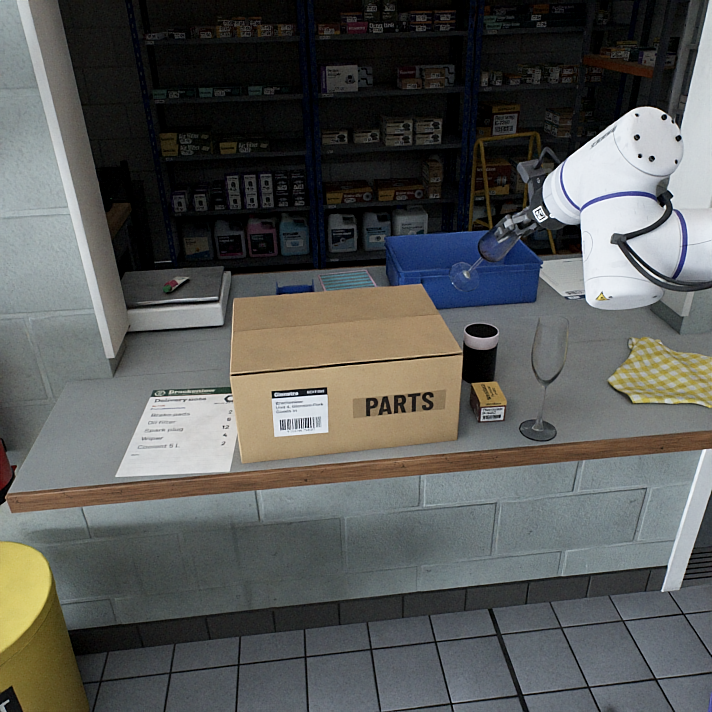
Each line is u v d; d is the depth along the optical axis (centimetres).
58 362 145.8
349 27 380.2
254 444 118.1
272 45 419.4
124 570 179.0
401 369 114.9
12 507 114.7
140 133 436.4
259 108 437.2
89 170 137.1
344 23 388.2
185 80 423.7
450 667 186.5
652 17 382.9
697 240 83.4
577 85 398.7
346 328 124.0
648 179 83.8
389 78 437.2
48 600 147.9
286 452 120.1
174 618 190.5
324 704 177.6
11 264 133.7
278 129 445.1
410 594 196.4
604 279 84.6
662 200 87.3
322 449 121.0
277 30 380.5
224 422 131.8
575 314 172.2
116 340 147.5
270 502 173.0
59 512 166.6
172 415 134.5
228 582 185.9
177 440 126.8
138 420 133.2
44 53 116.3
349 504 176.6
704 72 142.1
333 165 461.3
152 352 158.9
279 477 118.3
